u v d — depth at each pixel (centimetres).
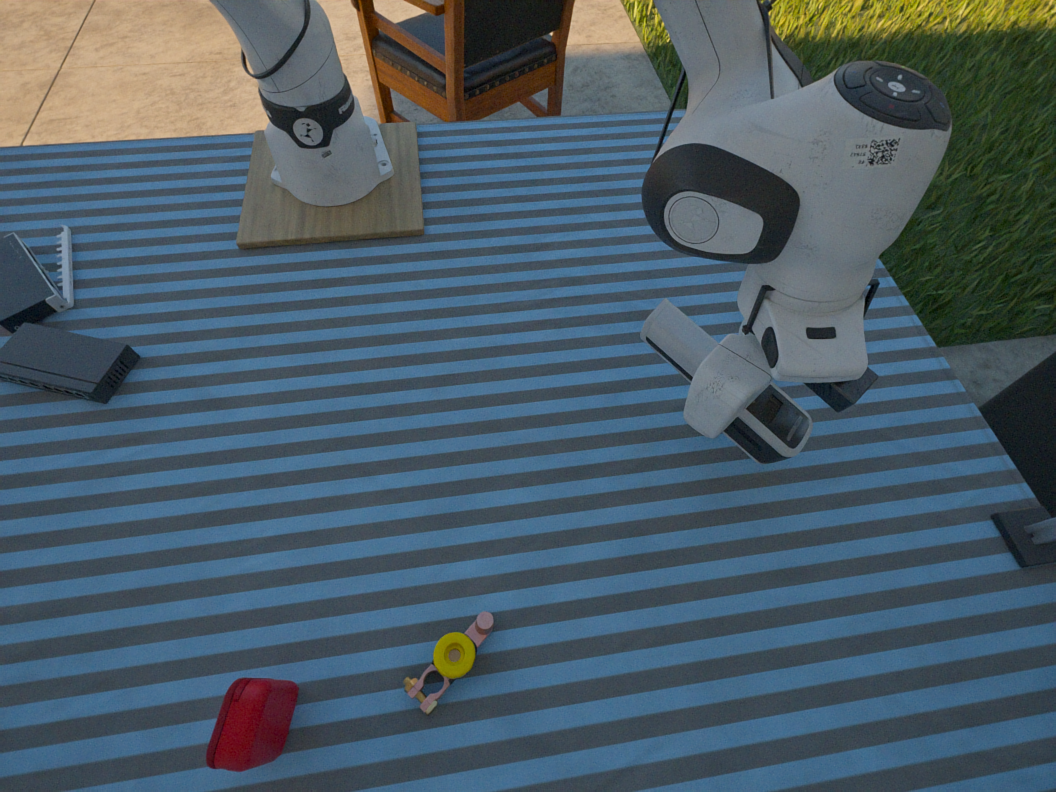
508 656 48.8
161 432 58.9
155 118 207.8
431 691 47.2
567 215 78.8
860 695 48.2
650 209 38.1
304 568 52.1
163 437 58.6
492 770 44.4
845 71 29.8
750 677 48.6
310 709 46.2
